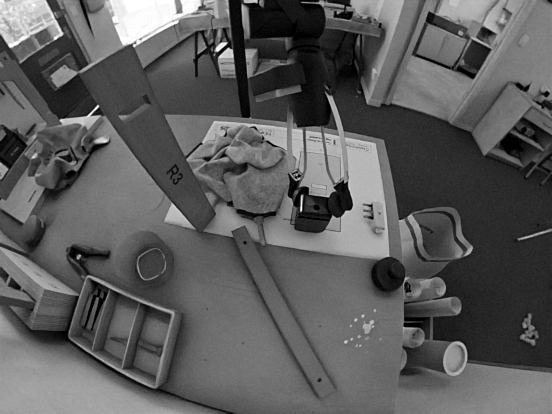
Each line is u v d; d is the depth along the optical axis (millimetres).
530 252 987
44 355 144
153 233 338
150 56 2519
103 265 301
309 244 331
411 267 680
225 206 366
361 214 359
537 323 688
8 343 112
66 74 1333
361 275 303
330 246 329
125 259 310
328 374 228
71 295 233
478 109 1501
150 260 312
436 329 825
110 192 383
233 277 303
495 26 2027
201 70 2236
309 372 225
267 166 388
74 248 300
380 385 212
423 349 367
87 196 378
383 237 335
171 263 311
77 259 287
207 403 203
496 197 1282
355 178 401
